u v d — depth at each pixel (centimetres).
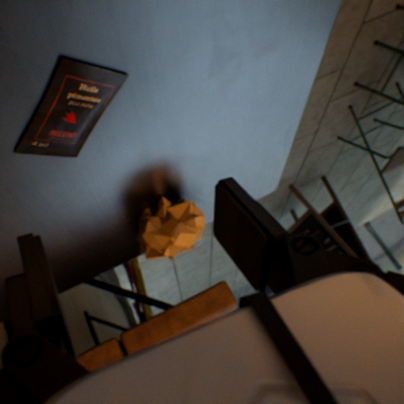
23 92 21.4
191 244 38.8
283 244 14.7
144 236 37.8
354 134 329.8
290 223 468.4
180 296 510.7
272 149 41.7
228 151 37.6
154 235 37.7
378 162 430.8
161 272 391.8
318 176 375.1
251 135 37.1
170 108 28.3
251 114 34.0
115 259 46.3
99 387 8.5
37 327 11.3
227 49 26.0
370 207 613.3
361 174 438.3
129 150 30.1
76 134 25.2
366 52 231.5
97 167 30.0
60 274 42.6
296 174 343.1
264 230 14.3
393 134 376.8
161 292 452.7
